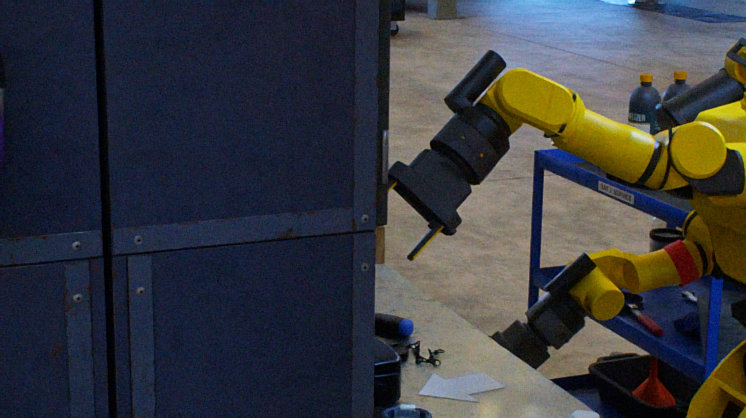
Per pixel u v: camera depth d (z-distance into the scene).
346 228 1.570
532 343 2.512
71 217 1.451
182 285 1.515
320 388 1.610
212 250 1.518
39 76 1.404
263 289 1.552
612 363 3.989
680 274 2.543
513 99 1.891
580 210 6.756
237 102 1.488
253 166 1.513
